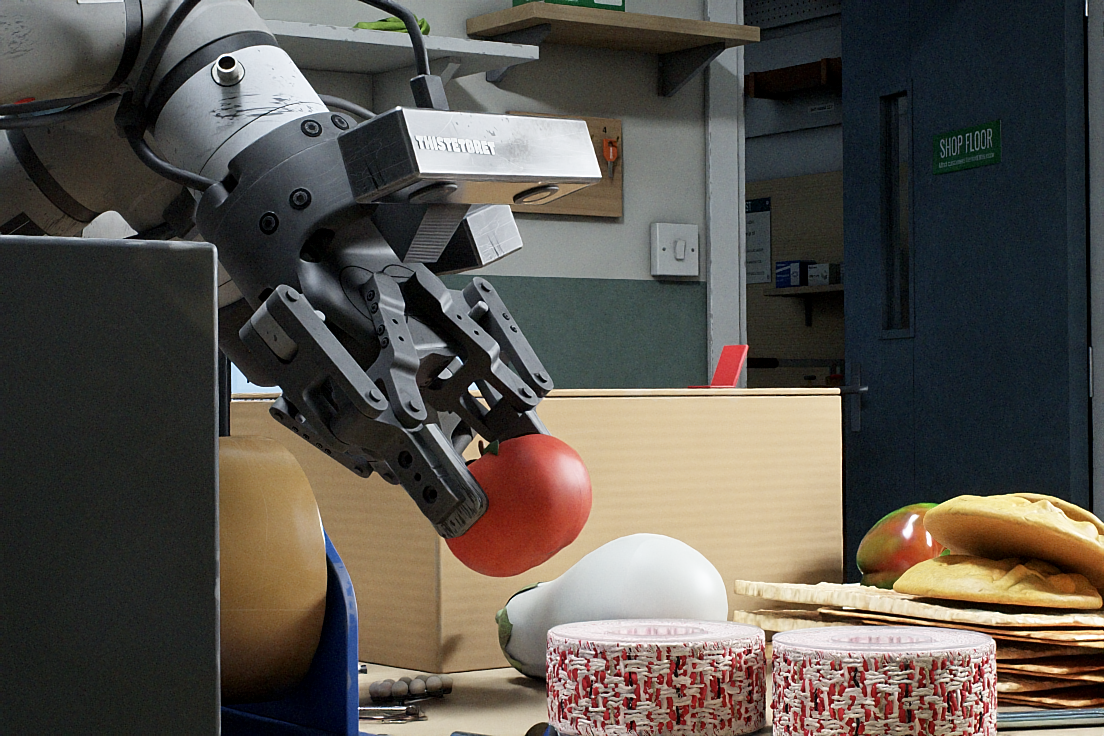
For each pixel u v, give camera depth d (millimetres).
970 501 1116
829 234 6189
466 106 3536
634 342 3716
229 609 868
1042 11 4641
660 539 1060
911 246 5180
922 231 5137
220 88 865
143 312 631
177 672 635
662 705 941
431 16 3502
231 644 873
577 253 3654
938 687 913
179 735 635
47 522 614
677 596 1040
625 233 3709
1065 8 4561
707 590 1049
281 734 897
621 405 1265
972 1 4916
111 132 970
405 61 3306
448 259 1062
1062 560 1136
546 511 809
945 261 5036
